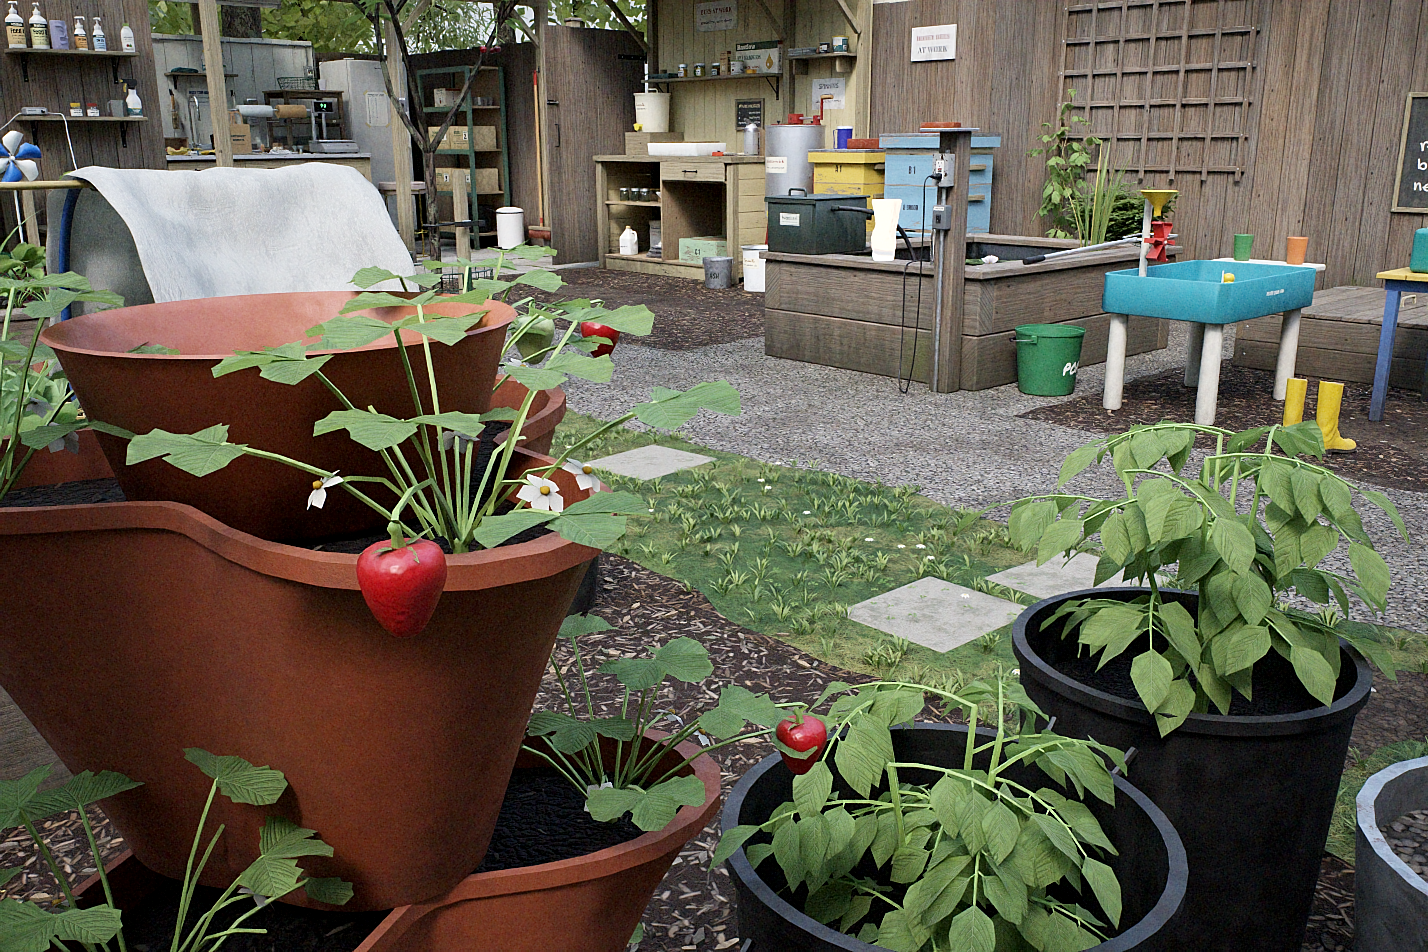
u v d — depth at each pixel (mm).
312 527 545
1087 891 1216
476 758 541
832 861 1119
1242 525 1227
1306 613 2591
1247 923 1388
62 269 2403
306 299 695
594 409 4586
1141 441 1432
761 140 8587
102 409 529
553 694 2234
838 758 1053
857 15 8009
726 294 7957
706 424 4334
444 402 559
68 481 662
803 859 1004
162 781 578
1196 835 1350
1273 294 4329
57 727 575
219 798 575
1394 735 2061
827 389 4925
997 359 4914
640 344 6031
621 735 624
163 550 534
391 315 694
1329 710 1314
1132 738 1345
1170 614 1355
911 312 5012
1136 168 6803
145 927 615
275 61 11625
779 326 5597
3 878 555
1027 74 7218
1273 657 1592
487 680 508
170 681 557
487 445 732
